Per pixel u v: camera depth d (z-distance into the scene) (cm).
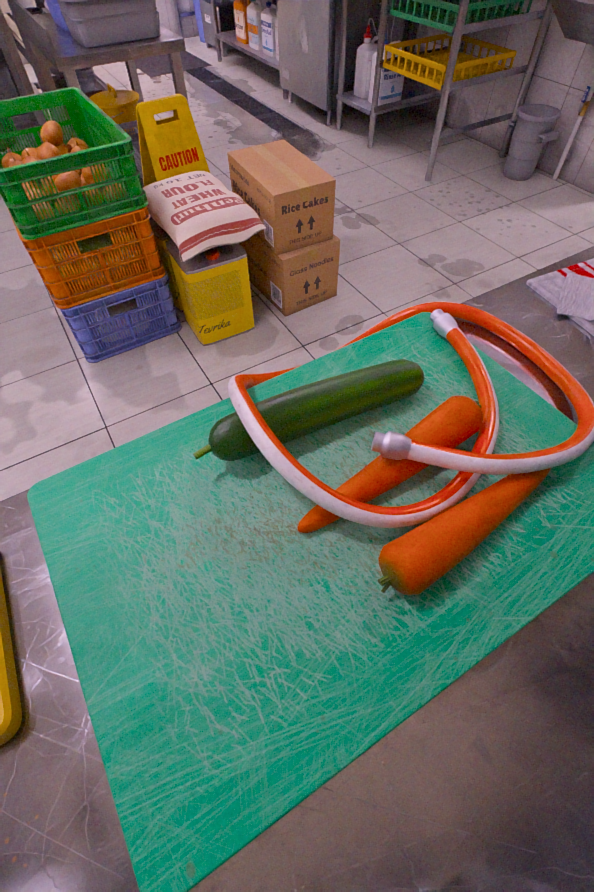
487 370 45.2
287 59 316.4
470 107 290.5
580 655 30.7
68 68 168.0
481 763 27.2
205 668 29.3
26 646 31.7
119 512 36.2
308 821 25.7
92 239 152.5
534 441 39.8
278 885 24.2
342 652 29.7
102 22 168.2
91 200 135.7
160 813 24.9
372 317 188.2
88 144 173.2
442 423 36.9
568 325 51.4
